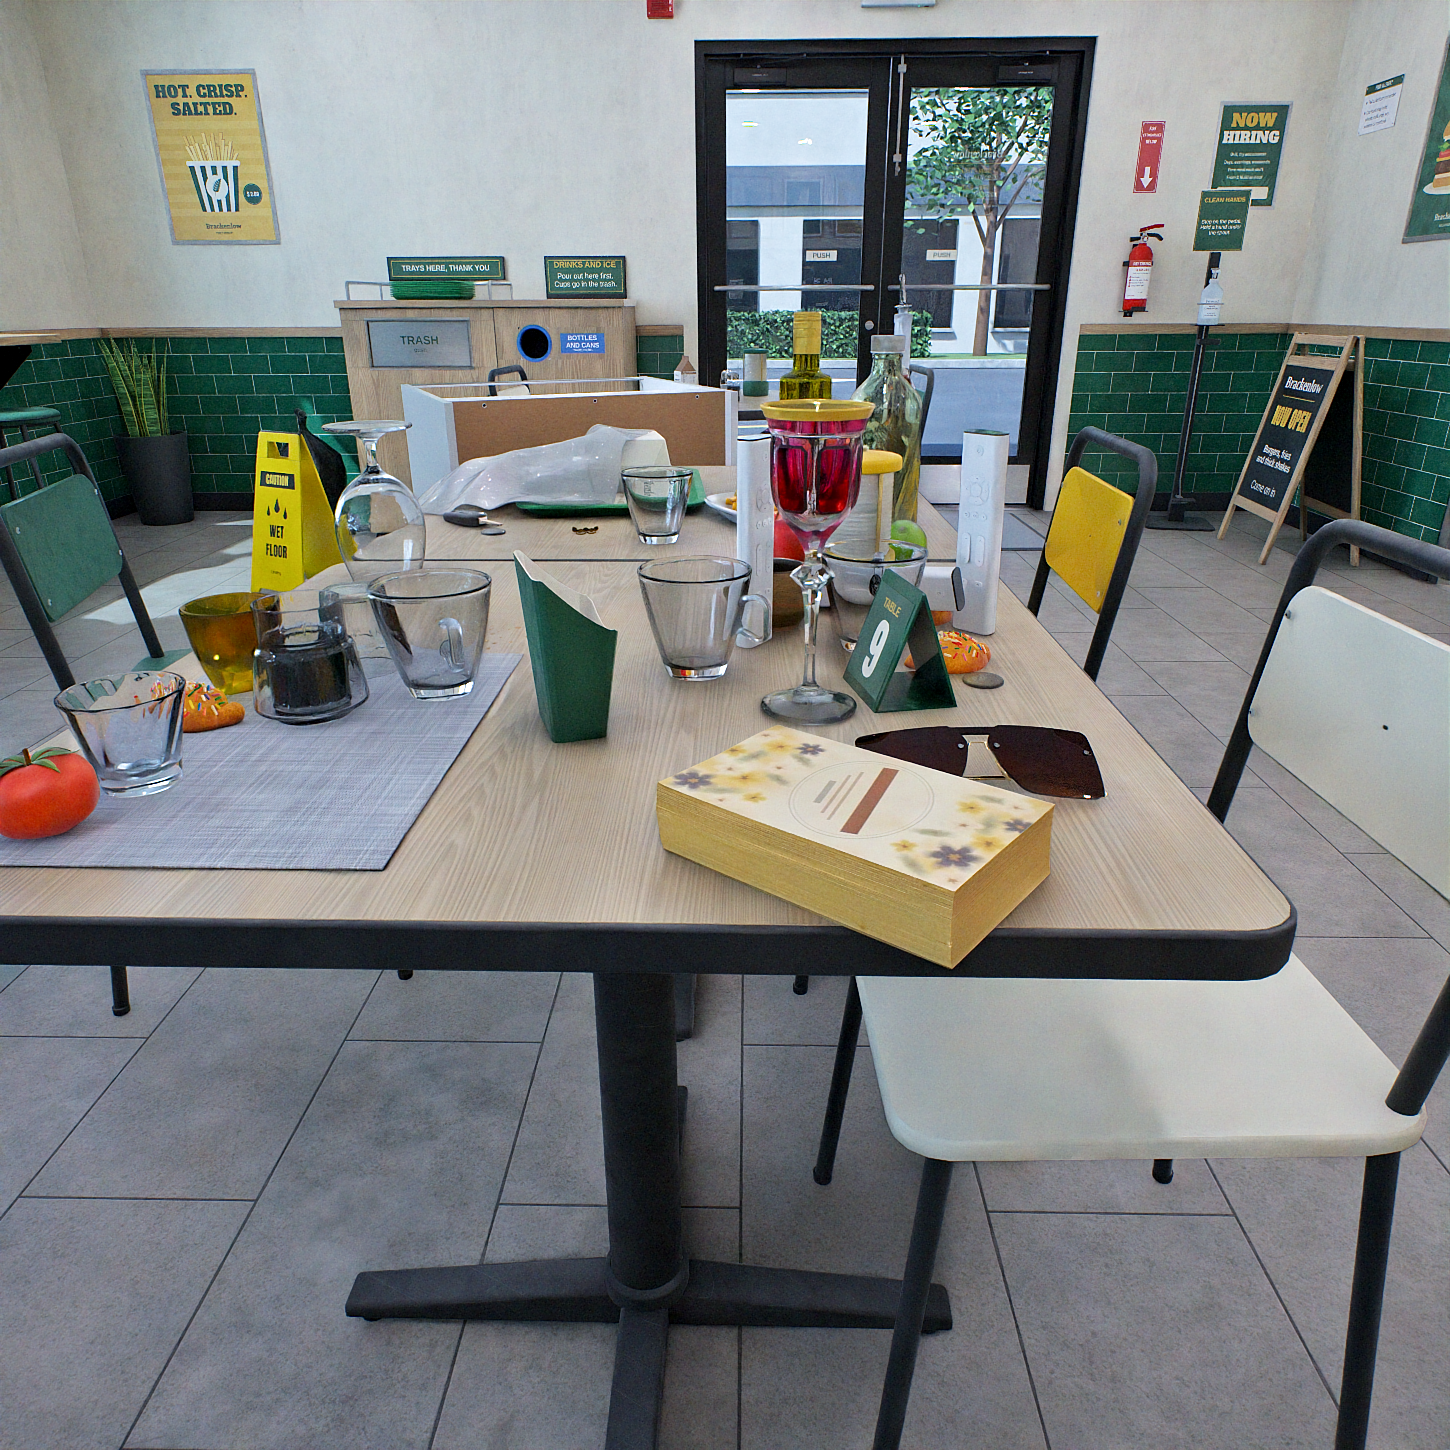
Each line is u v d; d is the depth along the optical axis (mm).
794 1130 1381
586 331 4647
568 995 1653
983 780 644
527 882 532
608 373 4713
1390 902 1899
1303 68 4706
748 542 856
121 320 5229
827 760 575
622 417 2079
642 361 5240
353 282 4726
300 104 4849
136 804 614
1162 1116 772
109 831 582
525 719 742
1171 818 596
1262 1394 1045
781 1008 1620
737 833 519
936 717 742
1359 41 4551
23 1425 1020
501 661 857
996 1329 1112
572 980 1689
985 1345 1095
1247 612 3677
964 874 458
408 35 4735
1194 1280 1167
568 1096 1442
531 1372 1069
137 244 5094
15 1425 1020
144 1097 1443
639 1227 1030
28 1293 1157
